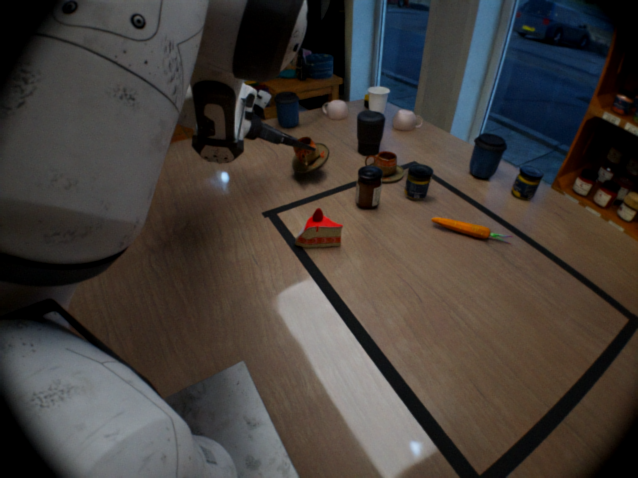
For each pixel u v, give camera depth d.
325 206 0.855
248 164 1.024
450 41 1.738
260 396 0.489
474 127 2.073
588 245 0.738
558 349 0.537
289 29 0.233
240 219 0.815
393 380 0.507
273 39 0.230
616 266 0.684
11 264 0.125
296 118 1.200
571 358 0.522
